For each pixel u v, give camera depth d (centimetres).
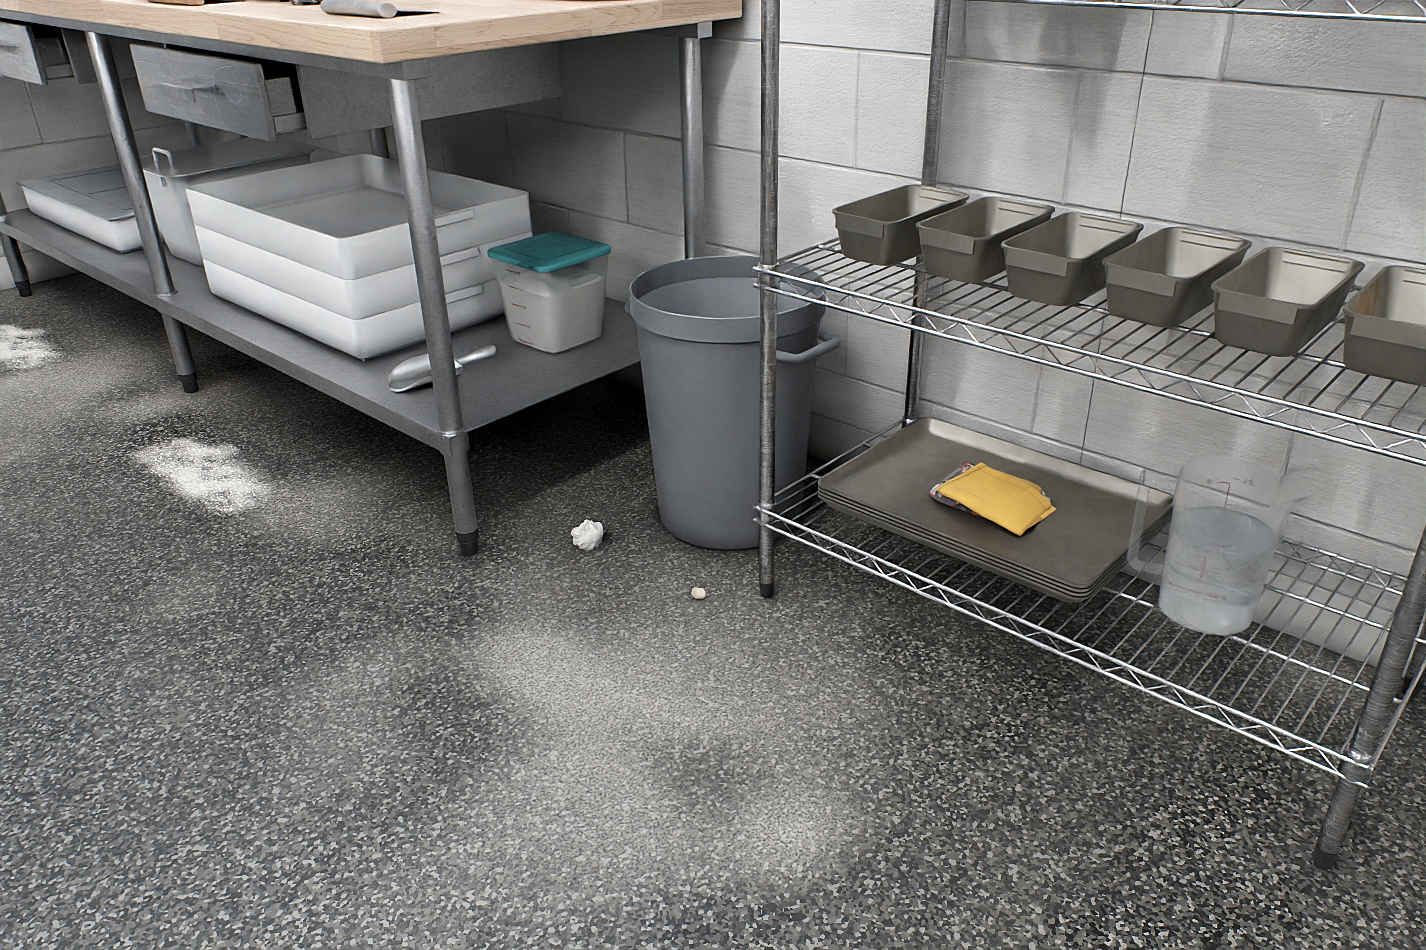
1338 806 125.8
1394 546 156.4
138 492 219.5
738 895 128.7
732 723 155.4
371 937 124.3
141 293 257.0
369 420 248.2
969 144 178.6
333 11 165.9
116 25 201.8
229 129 191.5
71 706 161.1
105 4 201.5
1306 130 144.8
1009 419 192.7
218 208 230.9
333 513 210.7
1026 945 121.9
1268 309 119.6
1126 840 135.1
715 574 189.6
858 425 217.3
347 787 145.4
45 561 196.9
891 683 162.7
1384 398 150.2
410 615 180.2
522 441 237.3
